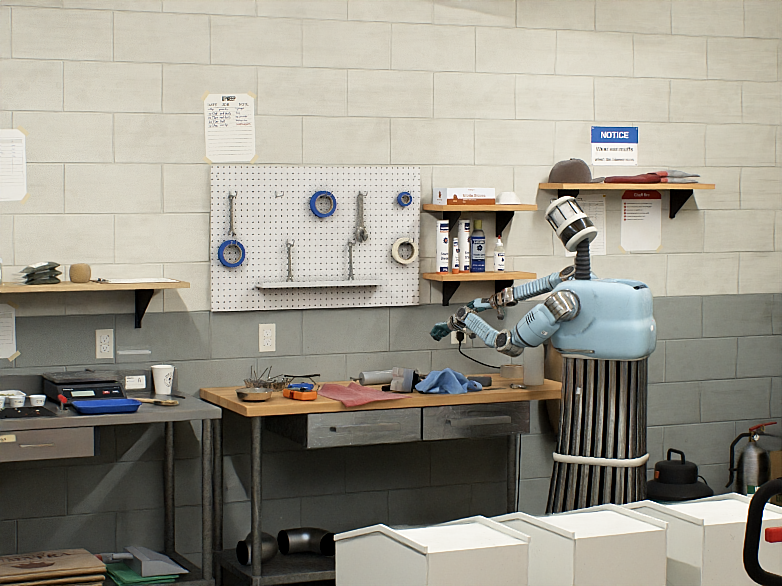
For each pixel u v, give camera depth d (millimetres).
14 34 6688
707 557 5384
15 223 6743
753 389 8256
